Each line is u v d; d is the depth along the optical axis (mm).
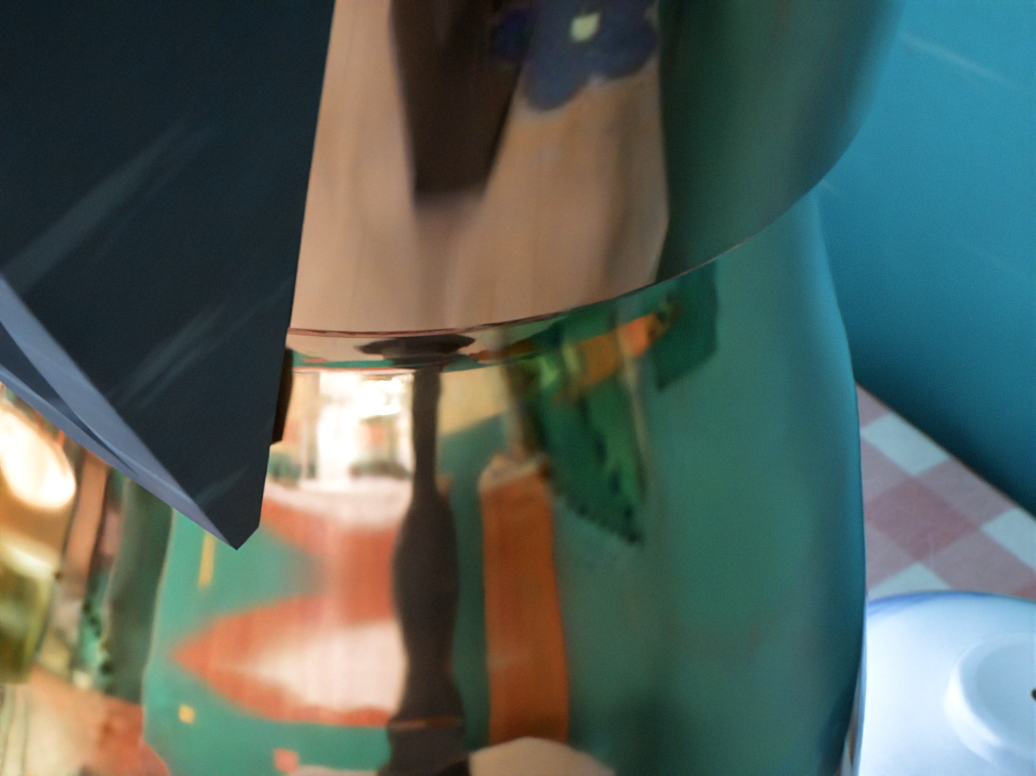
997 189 425
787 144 89
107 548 102
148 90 53
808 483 110
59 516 102
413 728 103
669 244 89
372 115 80
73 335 60
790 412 108
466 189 83
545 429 97
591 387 97
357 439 96
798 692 116
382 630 101
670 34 80
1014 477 455
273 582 100
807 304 108
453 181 83
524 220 85
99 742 106
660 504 102
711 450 103
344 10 77
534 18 78
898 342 465
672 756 109
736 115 85
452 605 100
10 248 53
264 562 99
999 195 426
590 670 104
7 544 105
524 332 95
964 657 297
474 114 80
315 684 102
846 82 90
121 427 72
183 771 106
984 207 430
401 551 99
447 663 102
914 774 292
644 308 97
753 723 113
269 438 84
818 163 93
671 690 107
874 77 94
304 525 98
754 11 81
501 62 79
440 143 81
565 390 97
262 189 65
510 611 101
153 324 65
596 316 96
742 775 114
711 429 102
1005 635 299
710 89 83
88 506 101
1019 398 444
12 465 103
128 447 78
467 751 104
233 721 103
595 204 85
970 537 415
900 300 460
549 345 96
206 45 55
